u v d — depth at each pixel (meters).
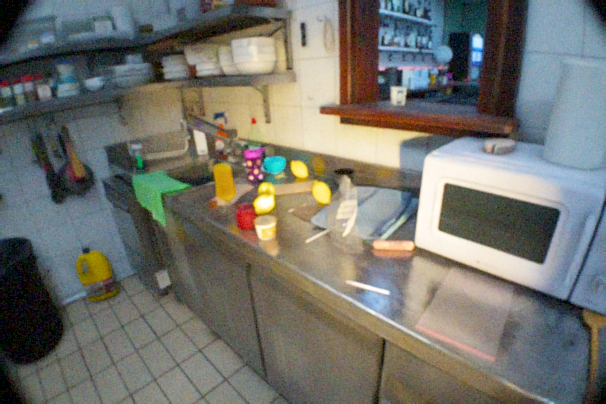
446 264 0.759
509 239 0.641
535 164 0.619
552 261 0.583
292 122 1.462
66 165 1.691
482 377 0.481
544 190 0.553
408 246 0.817
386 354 0.662
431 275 0.723
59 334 1.576
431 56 4.868
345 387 0.832
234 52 1.217
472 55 5.010
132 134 1.947
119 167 1.760
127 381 1.372
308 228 0.965
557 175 0.558
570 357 0.473
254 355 1.246
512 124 0.765
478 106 0.892
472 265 0.717
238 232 0.963
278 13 1.193
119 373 1.414
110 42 1.527
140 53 1.866
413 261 0.779
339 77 1.171
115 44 1.548
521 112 0.805
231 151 1.655
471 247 0.708
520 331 0.545
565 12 0.639
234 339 1.353
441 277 0.714
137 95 1.930
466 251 0.716
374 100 1.278
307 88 1.325
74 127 1.706
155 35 1.505
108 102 1.767
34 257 1.410
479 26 5.321
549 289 0.600
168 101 1.955
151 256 1.800
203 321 1.651
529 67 0.751
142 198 1.522
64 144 1.660
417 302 0.643
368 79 1.209
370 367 0.719
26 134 1.521
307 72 1.294
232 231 0.971
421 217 0.774
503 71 0.785
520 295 0.634
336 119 1.273
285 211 1.089
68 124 1.676
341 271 0.755
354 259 0.800
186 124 1.466
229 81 1.286
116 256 2.096
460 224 0.714
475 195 0.666
